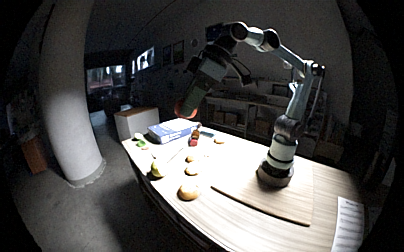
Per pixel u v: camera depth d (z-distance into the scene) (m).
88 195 1.086
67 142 1.037
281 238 0.192
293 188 0.345
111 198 1.166
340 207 0.170
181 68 4.282
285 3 1.310
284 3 1.326
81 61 1.110
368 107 1.273
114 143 2.614
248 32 0.206
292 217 0.237
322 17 0.866
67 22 0.503
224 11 2.426
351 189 0.198
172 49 4.344
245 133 2.531
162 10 2.905
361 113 1.634
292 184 0.365
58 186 0.958
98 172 1.545
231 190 0.392
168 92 5.267
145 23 3.799
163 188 0.420
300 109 0.322
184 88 4.459
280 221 0.248
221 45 0.217
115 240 0.656
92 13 1.688
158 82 5.681
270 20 1.796
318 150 1.695
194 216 0.311
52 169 1.233
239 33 0.202
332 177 0.327
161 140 0.736
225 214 0.313
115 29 3.298
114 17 2.559
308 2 0.883
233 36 0.206
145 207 1.148
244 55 2.600
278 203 0.304
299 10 1.185
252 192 0.371
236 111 3.243
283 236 0.196
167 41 4.427
